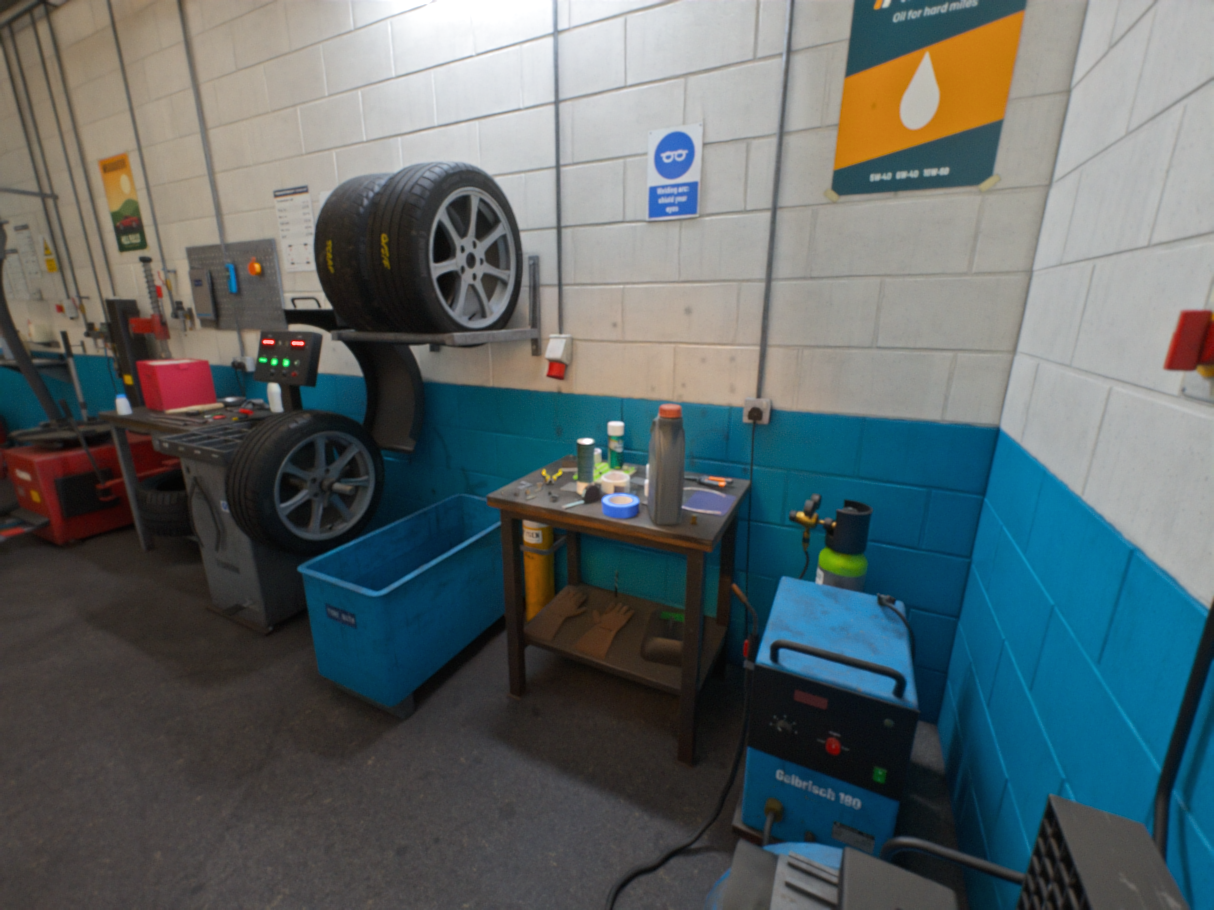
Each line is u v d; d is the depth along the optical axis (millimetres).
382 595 1732
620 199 1950
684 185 1830
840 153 1601
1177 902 418
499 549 2308
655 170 1863
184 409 2994
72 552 3250
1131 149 971
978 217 1491
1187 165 785
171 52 2918
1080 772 863
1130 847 461
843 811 1232
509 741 1819
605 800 1599
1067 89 1347
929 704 1873
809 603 1477
